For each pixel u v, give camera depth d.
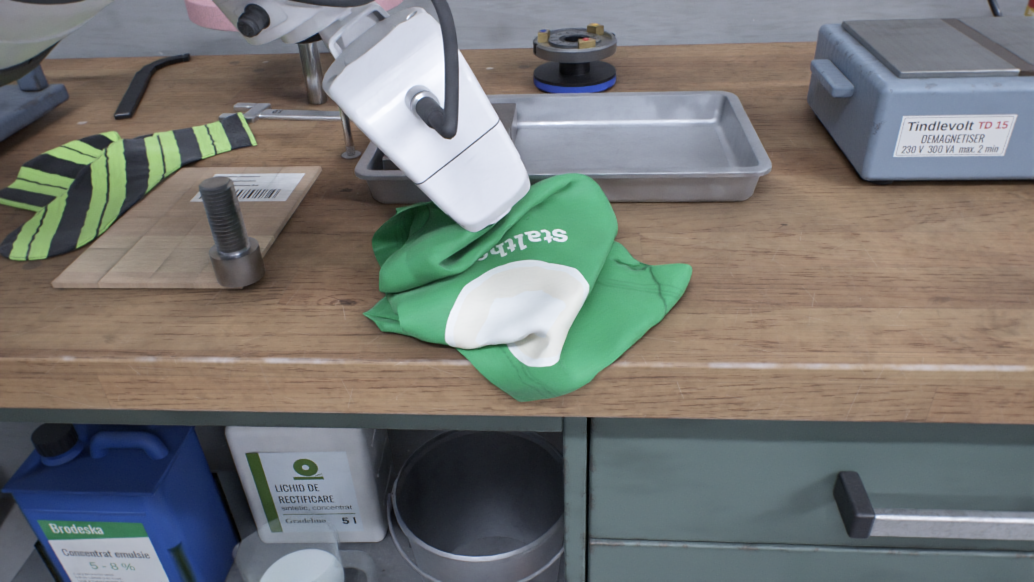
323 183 0.609
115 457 0.933
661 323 0.432
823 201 0.547
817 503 0.493
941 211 0.528
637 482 0.494
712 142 0.635
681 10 0.892
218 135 0.701
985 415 0.405
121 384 0.436
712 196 0.546
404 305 0.414
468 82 0.300
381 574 1.064
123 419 0.494
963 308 0.432
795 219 0.527
